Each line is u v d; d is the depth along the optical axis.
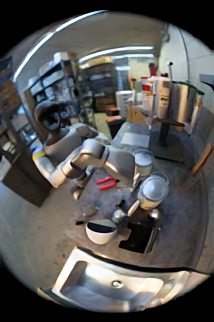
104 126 2.771
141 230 0.242
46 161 0.337
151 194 0.300
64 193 1.452
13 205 1.290
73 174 0.271
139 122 0.901
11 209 1.210
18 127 0.798
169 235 0.266
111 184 0.471
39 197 1.284
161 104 0.328
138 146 0.648
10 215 1.096
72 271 0.204
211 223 0.170
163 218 0.325
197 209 0.294
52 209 1.262
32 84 1.359
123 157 0.247
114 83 2.741
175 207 0.342
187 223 0.272
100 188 0.464
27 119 0.896
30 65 0.767
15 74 0.607
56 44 0.499
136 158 0.419
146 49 1.320
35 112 0.264
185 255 0.166
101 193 0.459
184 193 0.372
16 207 1.261
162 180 0.321
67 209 1.255
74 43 0.727
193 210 0.300
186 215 0.298
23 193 0.979
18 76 0.839
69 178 0.270
